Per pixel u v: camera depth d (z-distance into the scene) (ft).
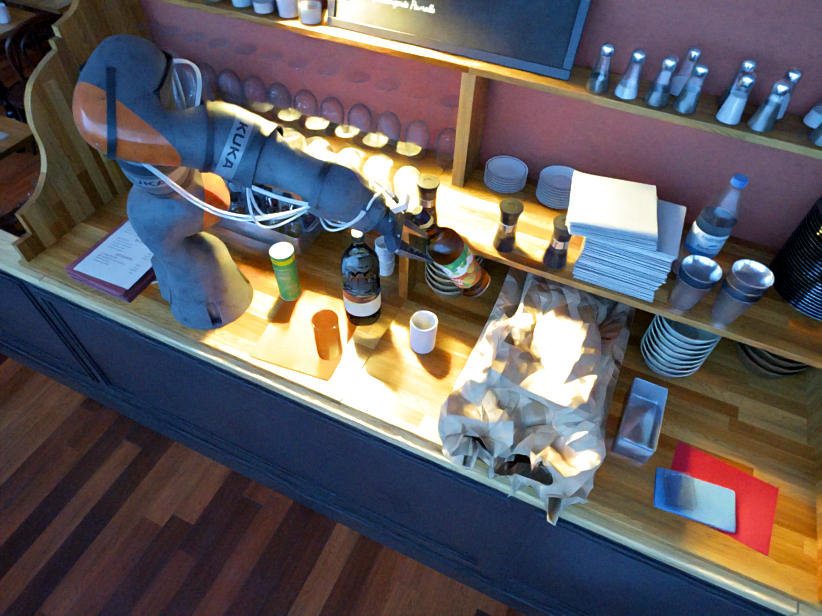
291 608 6.477
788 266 4.100
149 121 2.983
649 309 4.163
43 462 7.572
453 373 4.822
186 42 5.800
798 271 3.980
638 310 5.354
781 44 3.598
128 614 6.387
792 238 4.087
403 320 5.200
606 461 4.316
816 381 4.668
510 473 4.133
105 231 5.907
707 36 3.749
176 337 5.093
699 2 3.631
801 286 4.004
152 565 6.745
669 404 4.668
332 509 6.836
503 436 3.901
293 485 6.906
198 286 4.781
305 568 6.772
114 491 7.336
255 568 6.756
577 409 3.795
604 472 4.255
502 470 4.091
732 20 3.622
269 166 3.275
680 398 4.710
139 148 3.014
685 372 4.748
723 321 4.042
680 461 4.322
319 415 4.950
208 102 3.194
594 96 3.929
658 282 4.022
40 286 5.583
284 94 5.733
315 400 4.694
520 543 5.041
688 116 3.778
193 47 5.808
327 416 4.932
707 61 3.856
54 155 5.439
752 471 4.287
